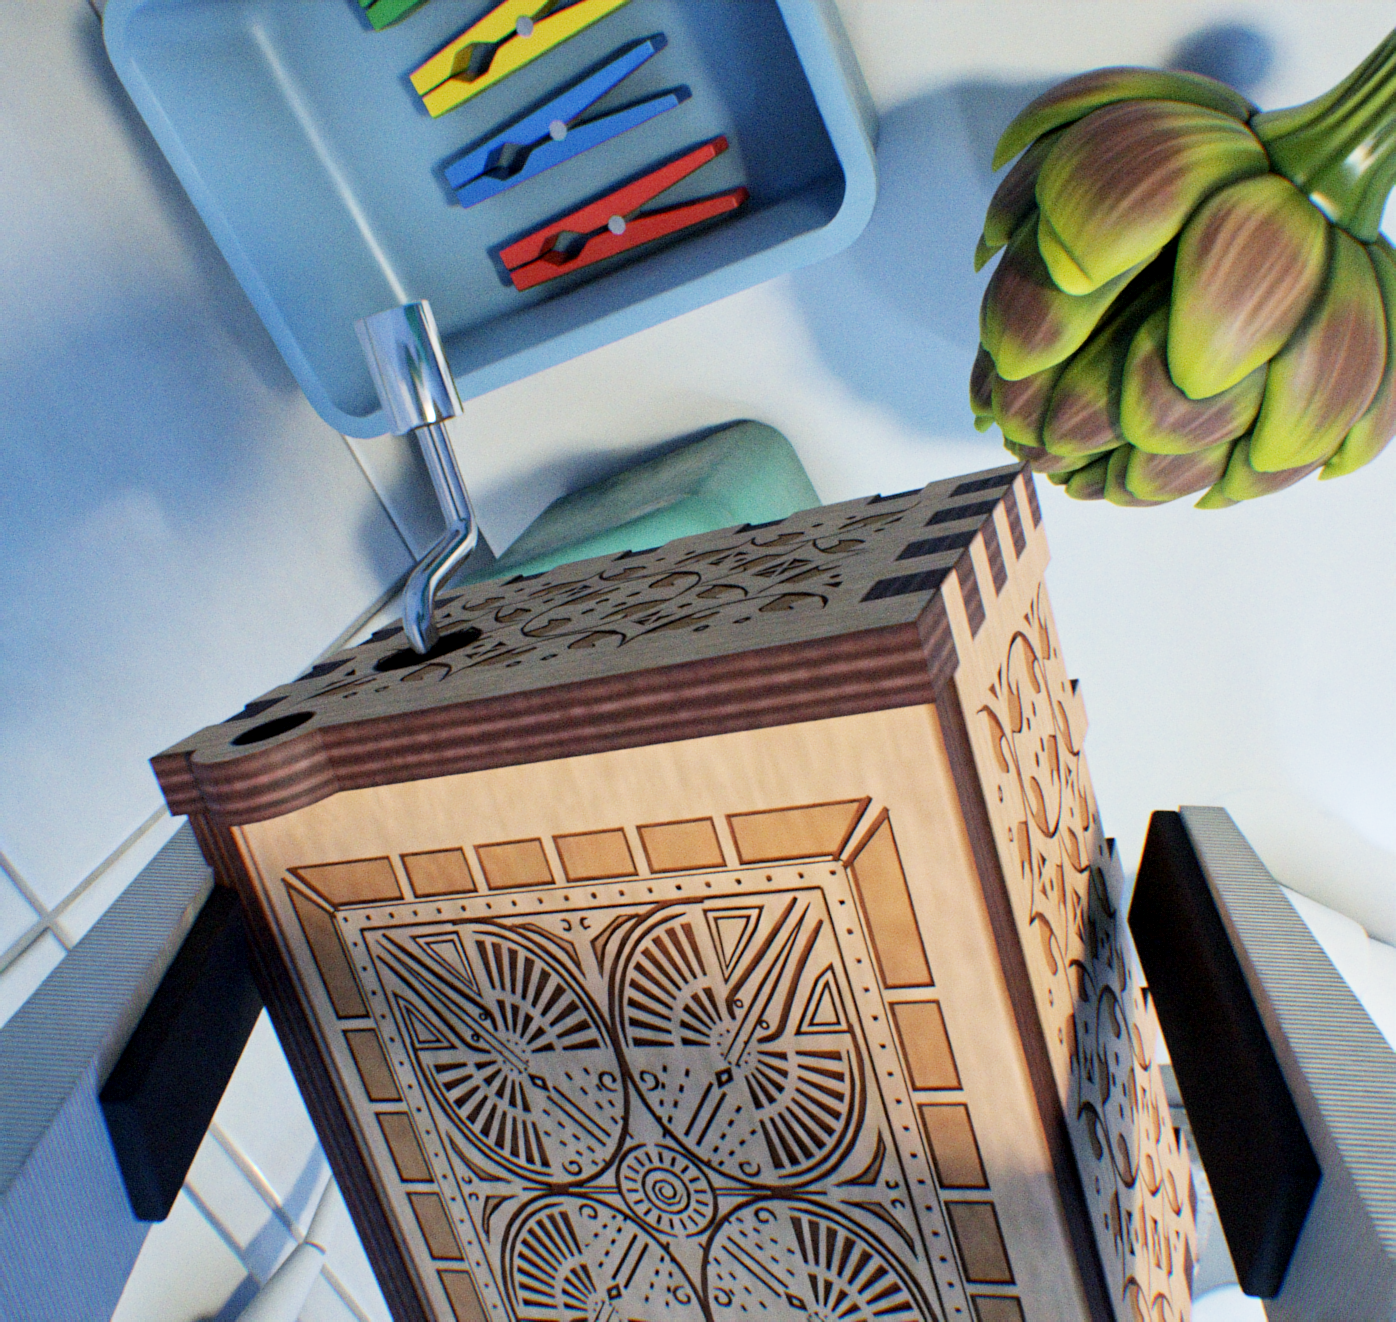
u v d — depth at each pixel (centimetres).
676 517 33.9
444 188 39.1
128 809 39.7
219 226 36.9
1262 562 36.7
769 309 37.9
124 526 41.5
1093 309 25.8
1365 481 34.6
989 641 8.0
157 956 8.3
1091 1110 8.5
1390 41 25.0
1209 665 38.9
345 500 49.9
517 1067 8.8
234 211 37.1
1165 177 24.7
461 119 37.8
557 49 35.8
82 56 43.8
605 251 37.1
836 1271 8.4
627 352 40.2
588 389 41.3
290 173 38.8
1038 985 7.7
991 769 7.5
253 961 9.3
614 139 36.6
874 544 8.7
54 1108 7.2
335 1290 42.5
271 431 47.5
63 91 42.9
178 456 43.8
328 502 49.1
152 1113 7.9
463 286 40.6
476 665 8.8
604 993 8.3
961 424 37.7
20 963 36.1
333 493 49.4
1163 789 41.6
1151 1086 10.4
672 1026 8.2
